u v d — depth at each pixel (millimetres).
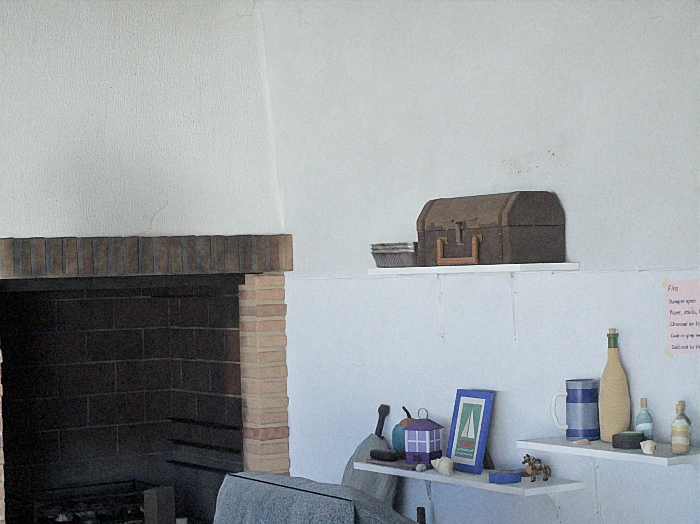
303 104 5304
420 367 4766
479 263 4182
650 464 3944
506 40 4389
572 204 4171
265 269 5318
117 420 5790
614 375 3948
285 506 3555
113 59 5186
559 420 4232
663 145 3883
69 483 5685
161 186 5206
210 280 5355
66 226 4999
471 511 4567
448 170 4627
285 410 5425
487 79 4464
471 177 4535
